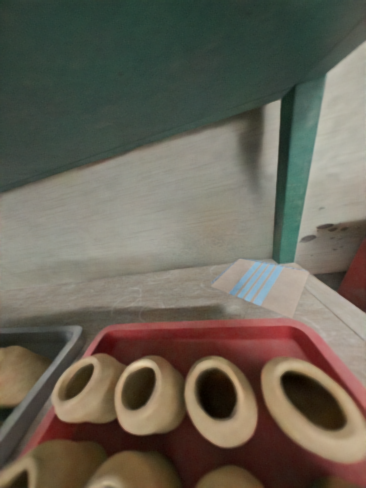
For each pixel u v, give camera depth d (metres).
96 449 0.146
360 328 0.213
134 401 0.161
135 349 0.259
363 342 0.197
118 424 0.175
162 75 0.126
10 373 0.198
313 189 0.347
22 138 0.166
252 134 0.293
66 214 0.446
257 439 0.143
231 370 0.135
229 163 0.327
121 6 0.076
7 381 0.194
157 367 0.152
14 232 0.509
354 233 0.409
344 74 0.236
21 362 0.212
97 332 0.317
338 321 0.228
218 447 0.144
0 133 0.149
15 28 0.074
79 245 0.523
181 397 0.158
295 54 0.139
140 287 0.441
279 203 0.310
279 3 0.092
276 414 0.115
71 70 0.102
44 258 0.583
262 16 0.097
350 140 0.286
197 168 0.339
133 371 0.160
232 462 0.135
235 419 0.107
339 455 0.092
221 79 0.149
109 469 0.105
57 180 0.383
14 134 0.156
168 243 0.484
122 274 0.607
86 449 0.140
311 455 0.129
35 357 0.237
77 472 0.118
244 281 0.359
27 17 0.071
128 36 0.090
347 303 0.251
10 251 0.573
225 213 0.402
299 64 0.155
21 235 0.515
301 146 0.235
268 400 0.123
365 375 0.168
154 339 0.265
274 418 0.139
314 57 0.150
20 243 0.541
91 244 0.515
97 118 0.163
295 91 0.199
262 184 0.349
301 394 0.158
